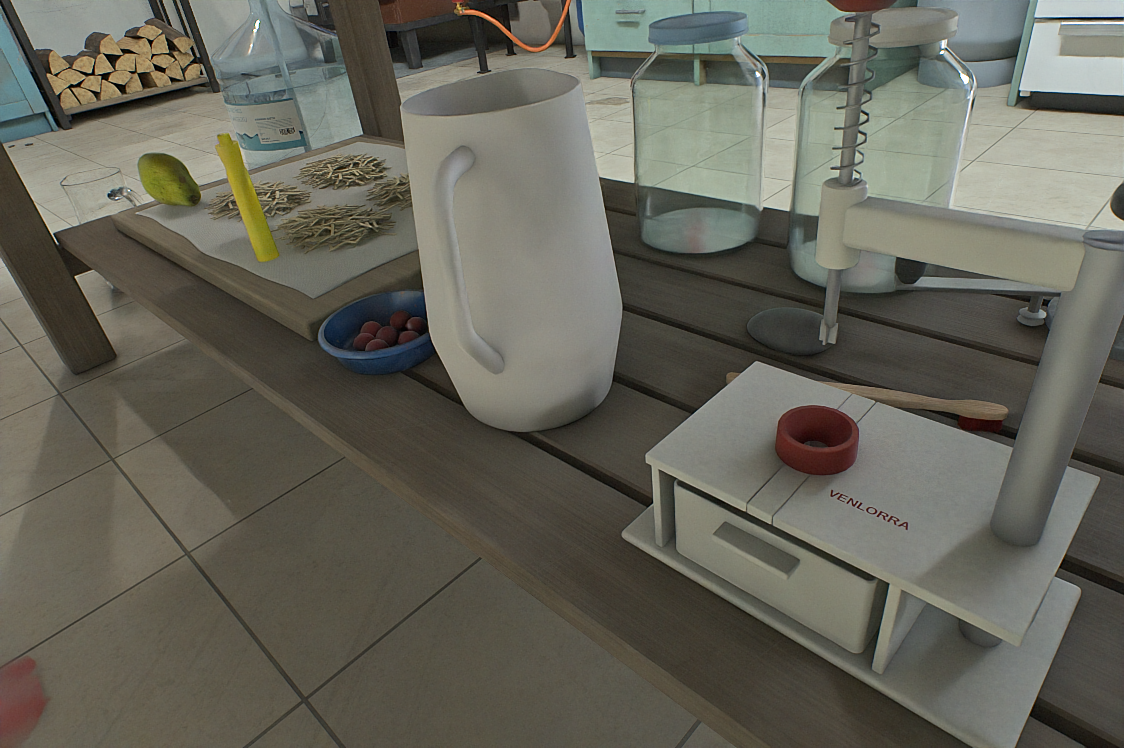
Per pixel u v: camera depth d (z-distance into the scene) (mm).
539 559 399
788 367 528
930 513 300
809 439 348
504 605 621
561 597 375
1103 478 400
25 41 2726
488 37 3596
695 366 544
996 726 287
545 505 435
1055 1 1471
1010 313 555
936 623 329
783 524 307
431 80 2882
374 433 520
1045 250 226
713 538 334
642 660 340
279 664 597
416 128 399
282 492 787
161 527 762
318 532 727
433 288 452
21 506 822
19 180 954
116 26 3260
